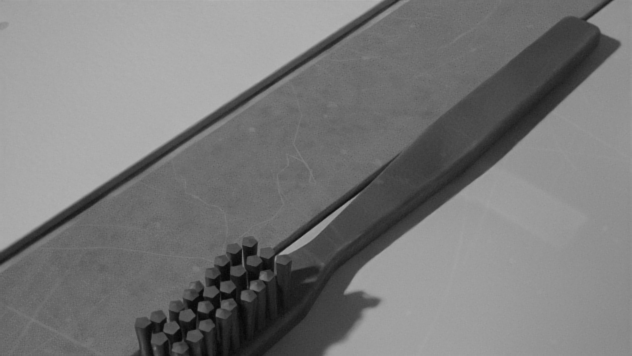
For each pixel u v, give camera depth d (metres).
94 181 0.349
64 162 0.355
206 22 0.399
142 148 0.358
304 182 0.353
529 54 0.381
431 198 0.349
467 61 0.389
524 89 0.370
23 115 0.369
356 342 0.314
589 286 0.326
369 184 0.344
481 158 0.360
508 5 0.408
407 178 0.345
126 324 0.318
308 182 0.353
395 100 0.376
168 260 0.333
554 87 0.378
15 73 0.382
